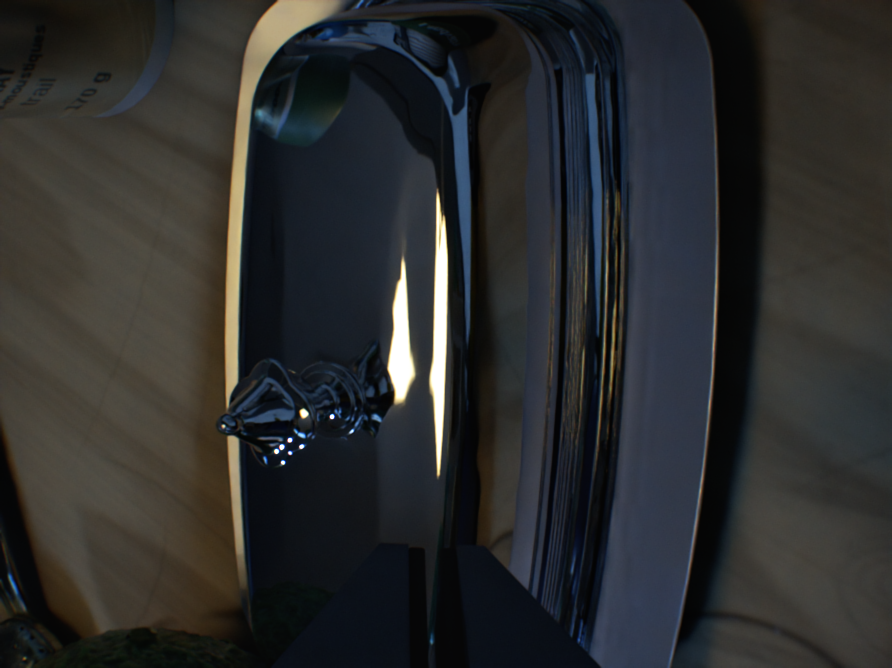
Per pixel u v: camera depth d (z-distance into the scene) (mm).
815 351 221
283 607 242
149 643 245
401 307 215
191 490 315
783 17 215
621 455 236
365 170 215
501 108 211
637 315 230
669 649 231
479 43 211
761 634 235
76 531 344
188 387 310
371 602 144
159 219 307
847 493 222
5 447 357
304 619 239
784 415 226
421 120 208
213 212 297
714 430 235
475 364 214
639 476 234
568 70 224
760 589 234
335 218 220
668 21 215
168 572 325
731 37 221
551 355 229
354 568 229
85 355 330
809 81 215
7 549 365
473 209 209
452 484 218
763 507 231
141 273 314
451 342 213
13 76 268
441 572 156
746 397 230
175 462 317
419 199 211
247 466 242
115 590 339
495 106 210
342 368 223
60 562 351
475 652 133
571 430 237
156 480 322
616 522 239
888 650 221
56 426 342
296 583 238
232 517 289
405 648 133
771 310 225
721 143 225
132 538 331
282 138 225
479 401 216
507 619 141
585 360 235
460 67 207
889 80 207
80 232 324
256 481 241
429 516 220
